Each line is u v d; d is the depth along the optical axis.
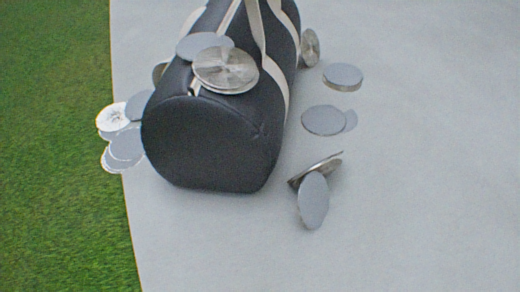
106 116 0.904
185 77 0.597
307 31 0.972
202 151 0.640
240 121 0.590
